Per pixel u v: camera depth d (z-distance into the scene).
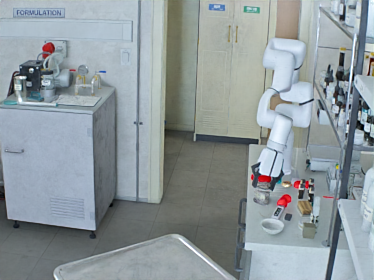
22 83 3.571
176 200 4.315
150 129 4.055
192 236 3.795
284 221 2.104
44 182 3.578
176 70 5.684
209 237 3.789
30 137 3.485
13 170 3.585
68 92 3.744
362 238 1.517
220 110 5.426
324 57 3.715
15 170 3.582
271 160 2.211
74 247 3.587
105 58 3.944
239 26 5.126
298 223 2.091
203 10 5.125
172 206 4.215
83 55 3.959
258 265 1.984
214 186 4.584
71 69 3.736
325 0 3.584
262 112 2.237
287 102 3.916
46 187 3.589
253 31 5.123
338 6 2.241
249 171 2.559
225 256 3.560
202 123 5.497
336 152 2.659
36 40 3.970
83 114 3.379
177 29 5.540
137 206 4.193
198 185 4.592
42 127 3.449
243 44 5.178
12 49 4.020
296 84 2.429
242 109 5.390
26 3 3.886
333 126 2.003
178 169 4.896
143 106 4.024
